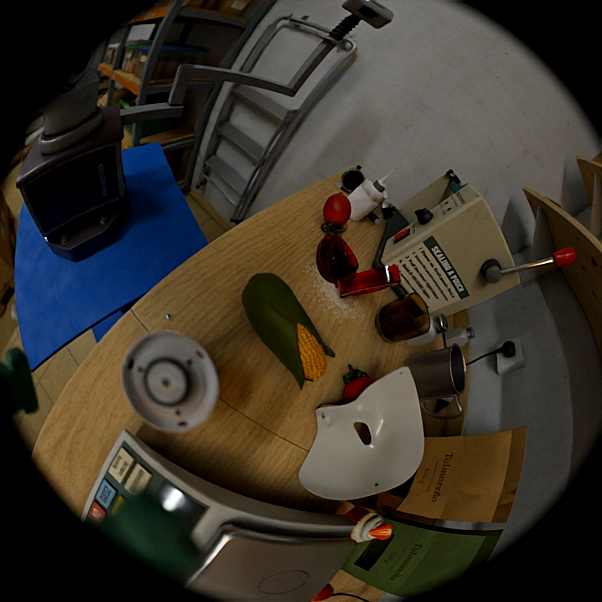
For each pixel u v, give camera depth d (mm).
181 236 363
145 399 81
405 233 385
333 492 152
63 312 164
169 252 337
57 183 90
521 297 429
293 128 658
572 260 139
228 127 742
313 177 810
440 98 365
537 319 331
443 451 197
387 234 503
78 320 184
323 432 223
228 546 51
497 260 275
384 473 157
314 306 308
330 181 509
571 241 174
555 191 286
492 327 483
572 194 224
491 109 283
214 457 150
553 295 303
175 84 164
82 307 195
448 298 386
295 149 750
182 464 126
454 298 377
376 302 399
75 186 127
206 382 113
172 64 309
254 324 219
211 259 245
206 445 152
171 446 131
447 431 367
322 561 65
